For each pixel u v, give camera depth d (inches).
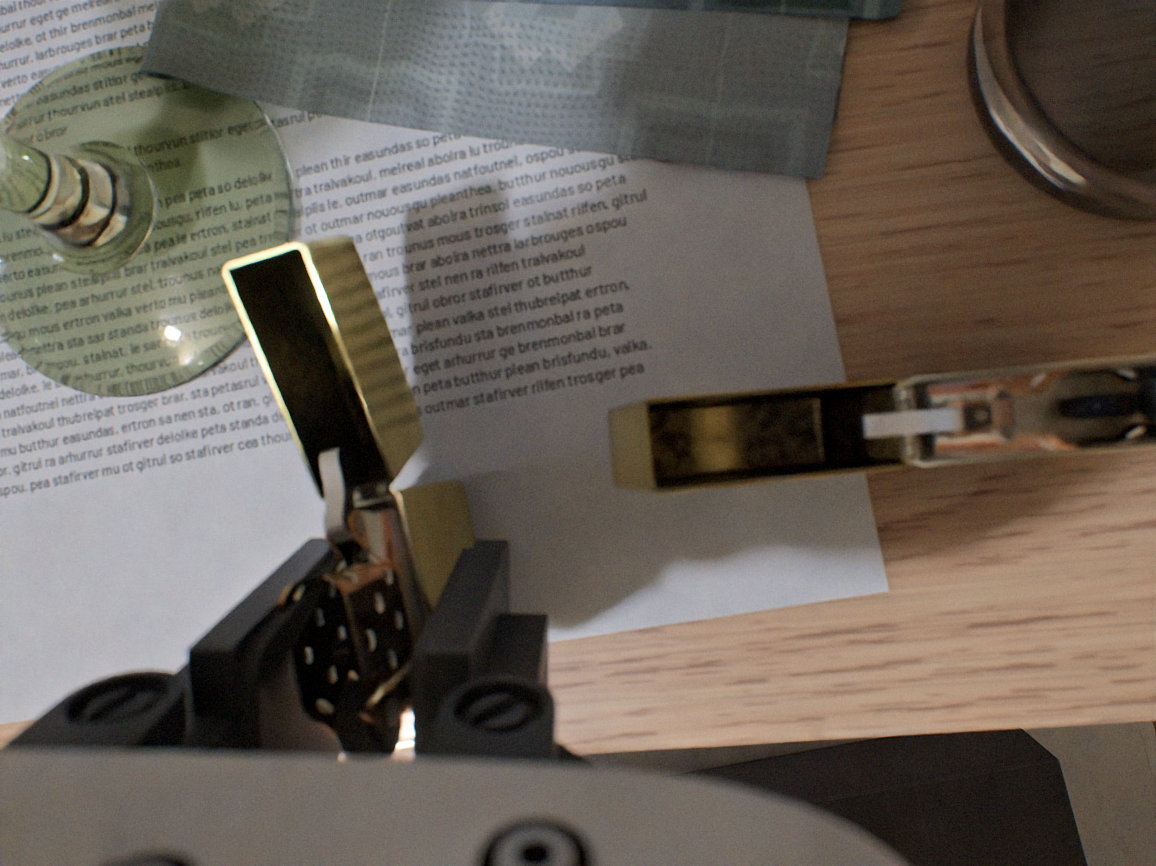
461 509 5.59
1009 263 5.34
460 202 5.89
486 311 5.83
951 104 5.43
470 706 3.14
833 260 5.50
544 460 5.72
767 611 5.47
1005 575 5.27
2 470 6.34
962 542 5.31
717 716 5.49
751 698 5.47
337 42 5.97
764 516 5.49
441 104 5.85
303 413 4.58
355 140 6.03
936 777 24.81
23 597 6.27
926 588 5.33
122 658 6.13
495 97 5.80
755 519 5.50
